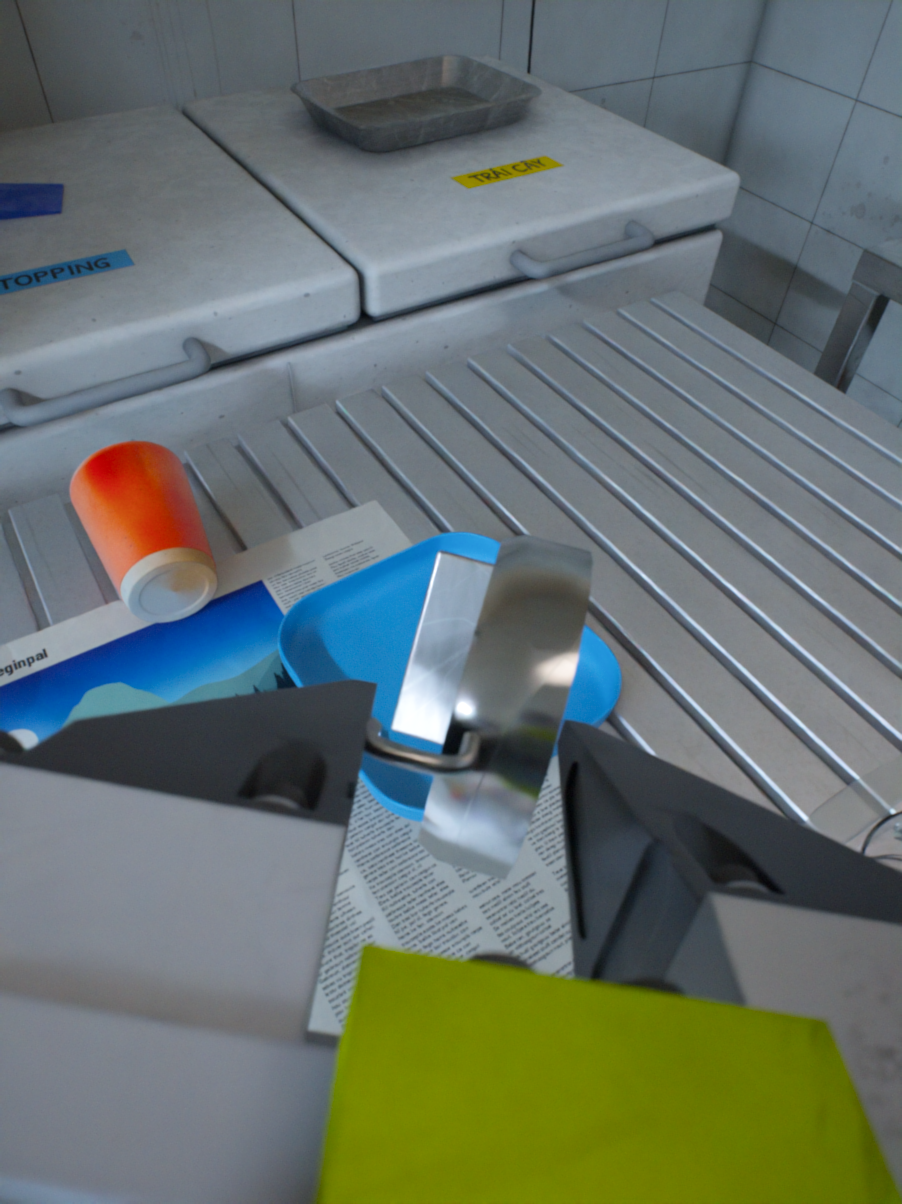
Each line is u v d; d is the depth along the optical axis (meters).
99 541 0.499
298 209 0.903
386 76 1.127
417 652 0.180
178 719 0.092
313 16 1.225
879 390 1.772
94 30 1.092
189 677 0.493
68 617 0.523
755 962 0.063
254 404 0.842
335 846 0.065
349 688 0.125
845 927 0.069
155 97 1.187
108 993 0.050
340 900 0.403
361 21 1.266
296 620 0.508
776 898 0.075
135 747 0.080
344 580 0.516
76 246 0.819
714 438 0.666
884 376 1.749
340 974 0.380
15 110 1.107
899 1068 0.057
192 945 0.054
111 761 0.075
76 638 0.511
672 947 0.074
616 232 0.941
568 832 0.118
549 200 0.918
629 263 0.994
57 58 1.092
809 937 0.067
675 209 0.966
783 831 0.096
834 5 1.530
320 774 0.086
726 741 0.474
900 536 0.591
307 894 0.060
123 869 0.059
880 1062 0.057
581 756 0.119
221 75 1.213
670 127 1.736
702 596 0.547
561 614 0.121
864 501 0.617
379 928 0.394
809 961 0.064
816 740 0.473
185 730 0.088
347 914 0.399
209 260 0.803
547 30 1.439
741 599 0.549
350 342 0.855
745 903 0.069
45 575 0.547
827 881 0.082
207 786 0.074
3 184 0.899
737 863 0.086
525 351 0.749
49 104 1.123
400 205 0.900
